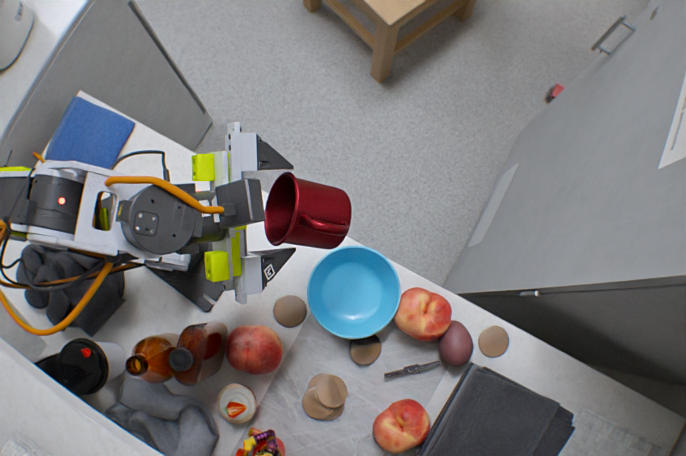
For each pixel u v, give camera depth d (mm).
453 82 1915
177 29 1939
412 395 892
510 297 1087
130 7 1046
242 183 502
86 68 1019
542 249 949
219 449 877
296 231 612
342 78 1913
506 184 1590
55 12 894
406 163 1871
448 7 1799
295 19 1945
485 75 1920
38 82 893
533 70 1927
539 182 1219
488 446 792
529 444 790
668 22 776
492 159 1876
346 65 1920
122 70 1158
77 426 440
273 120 1889
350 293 907
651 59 799
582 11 1969
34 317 903
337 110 1896
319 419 886
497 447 792
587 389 894
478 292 1273
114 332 902
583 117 1093
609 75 1026
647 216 587
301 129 1885
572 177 977
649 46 835
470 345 854
